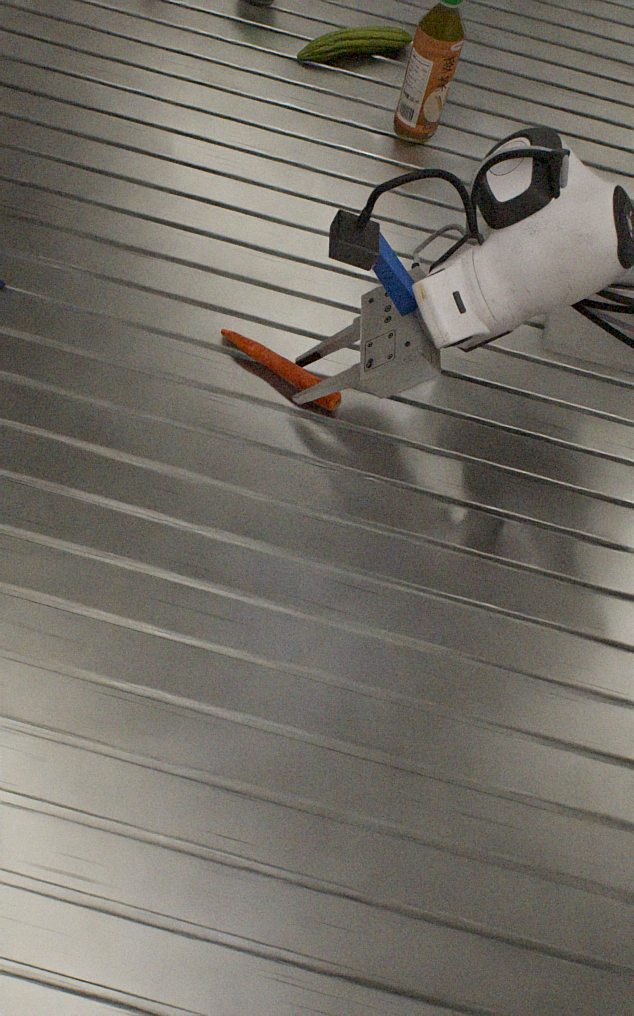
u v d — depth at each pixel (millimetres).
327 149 1095
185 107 1109
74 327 894
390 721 725
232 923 631
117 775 673
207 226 996
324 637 755
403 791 696
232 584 769
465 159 1123
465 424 898
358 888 655
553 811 706
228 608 757
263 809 675
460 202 1077
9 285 911
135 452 826
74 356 875
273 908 640
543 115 1195
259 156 1081
